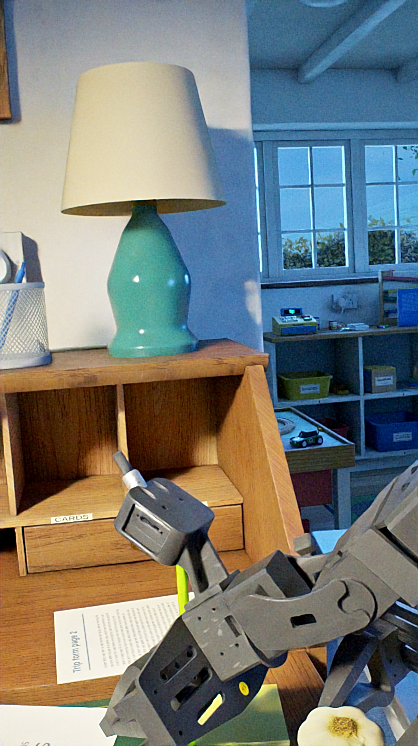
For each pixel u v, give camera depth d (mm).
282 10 3096
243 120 1066
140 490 441
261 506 821
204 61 1045
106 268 1060
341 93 4097
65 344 1064
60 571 894
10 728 570
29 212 1032
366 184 4433
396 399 4359
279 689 612
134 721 455
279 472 763
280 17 3183
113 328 1073
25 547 902
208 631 421
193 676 406
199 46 1041
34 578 876
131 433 1062
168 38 1033
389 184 4457
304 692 605
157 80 829
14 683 642
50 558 888
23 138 1017
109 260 1059
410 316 4022
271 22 3243
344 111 4113
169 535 416
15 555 954
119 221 1054
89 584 850
